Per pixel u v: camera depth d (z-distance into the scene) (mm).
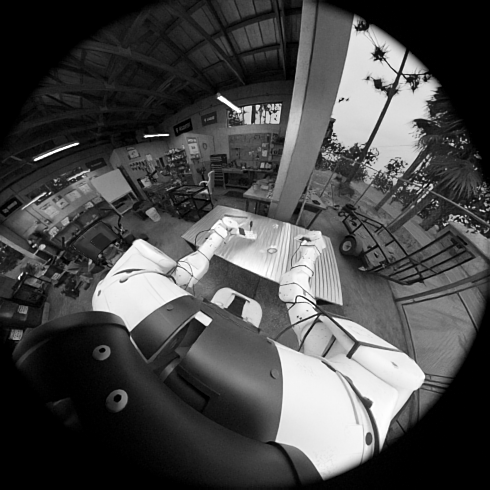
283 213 1027
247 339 58
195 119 2273
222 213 1084
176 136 2979
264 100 1397
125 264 86
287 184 775
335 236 1775
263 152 2592
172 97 1279
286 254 681
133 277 72
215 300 764
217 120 2183
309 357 51
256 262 644
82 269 938
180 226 2079
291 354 53
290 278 311
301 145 496
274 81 936
